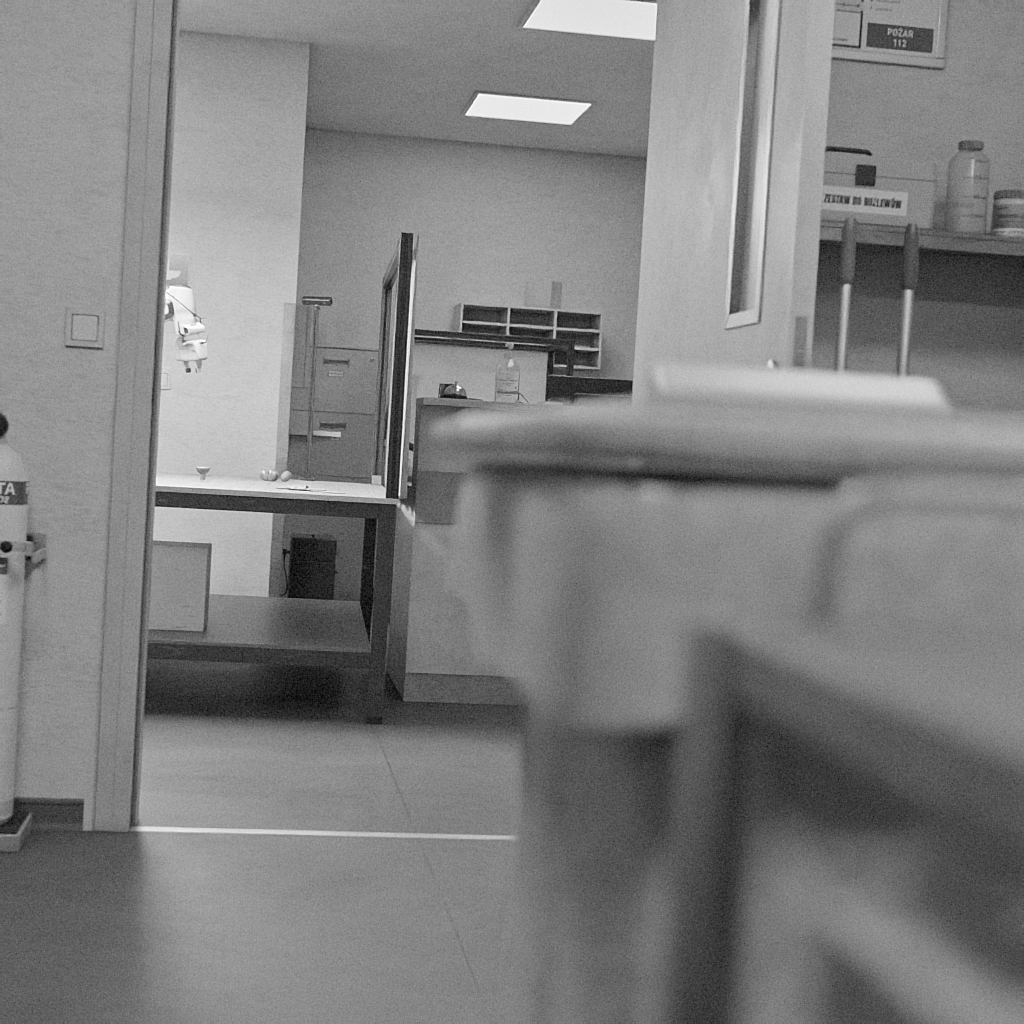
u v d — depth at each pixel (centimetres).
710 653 48.8
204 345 614.2
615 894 73.3
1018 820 29.8
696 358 327.4
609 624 66.1
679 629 65.7
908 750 34.8
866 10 387.6
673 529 65.8
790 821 70.4
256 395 737.1
